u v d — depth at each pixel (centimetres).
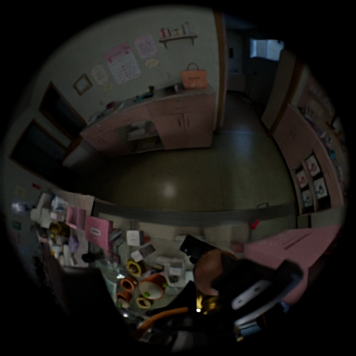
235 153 131.8
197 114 88.9
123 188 147.9
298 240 6.9
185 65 61.3
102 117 95.0
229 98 207.5
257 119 153.8
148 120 140.0
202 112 85.7
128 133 129.1
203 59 51.2
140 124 137.4
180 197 123.5
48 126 92.9
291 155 81.2
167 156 154.6
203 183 124.5
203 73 54.3
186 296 6.8
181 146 140.5
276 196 90.9
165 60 56.1
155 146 156.4
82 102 86.1
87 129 100.4
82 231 32.2
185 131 117.7
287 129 77.3
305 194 58.7
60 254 22.8
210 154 140.0
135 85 84.4
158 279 17.5
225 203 108.0
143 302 14.5
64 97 61.1
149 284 14.9
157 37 27.7
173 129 111.6
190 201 118.8
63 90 49.1
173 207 120.1
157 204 125.9
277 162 107.9
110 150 152.3
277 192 92.4
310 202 47.0
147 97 78.8
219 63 51.0
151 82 82.8
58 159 233.6
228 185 115.9
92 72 49.0
